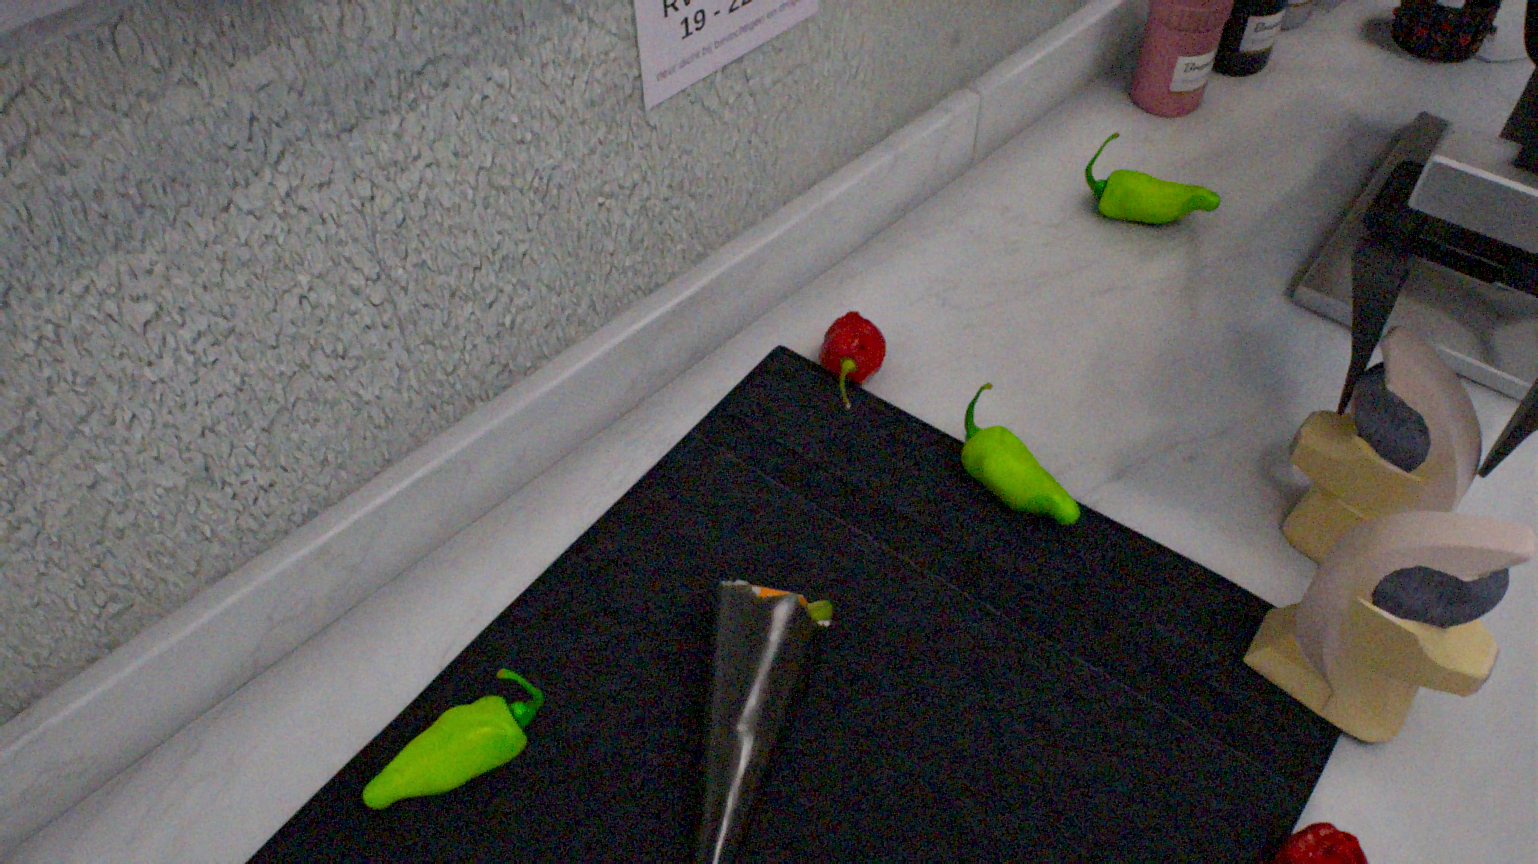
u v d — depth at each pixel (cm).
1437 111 89.7
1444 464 57.4
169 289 47.9
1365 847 55.8
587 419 69.4
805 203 74.5
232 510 56.4
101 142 42.9
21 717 53.6
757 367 73.8
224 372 51.9
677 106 63.1
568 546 66.3
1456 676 53.7
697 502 67.6
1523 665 61.6
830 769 57.9
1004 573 64.5
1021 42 84.4
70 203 43.3
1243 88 91.6
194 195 46.5
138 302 47.3
